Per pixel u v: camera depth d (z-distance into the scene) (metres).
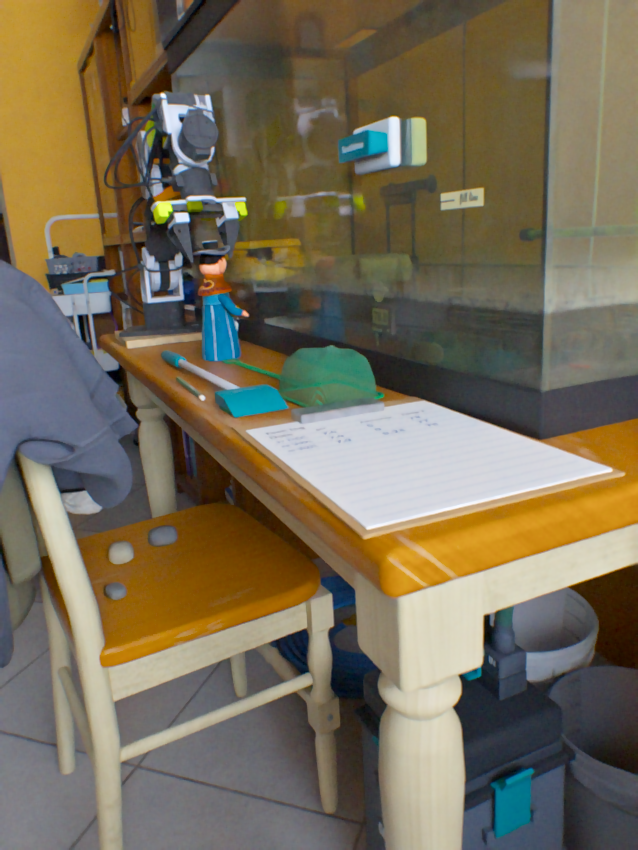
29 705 1.476
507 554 0.456
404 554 0.423
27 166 3.395
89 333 3.651
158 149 1.173
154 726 1.387
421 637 0.520
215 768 1.265
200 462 2.298
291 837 1.109
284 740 1.325
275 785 1.217
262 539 1.175
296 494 0.544
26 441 0.661
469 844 0.799
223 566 1.086
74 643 0.873
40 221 3.474
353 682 1.465
